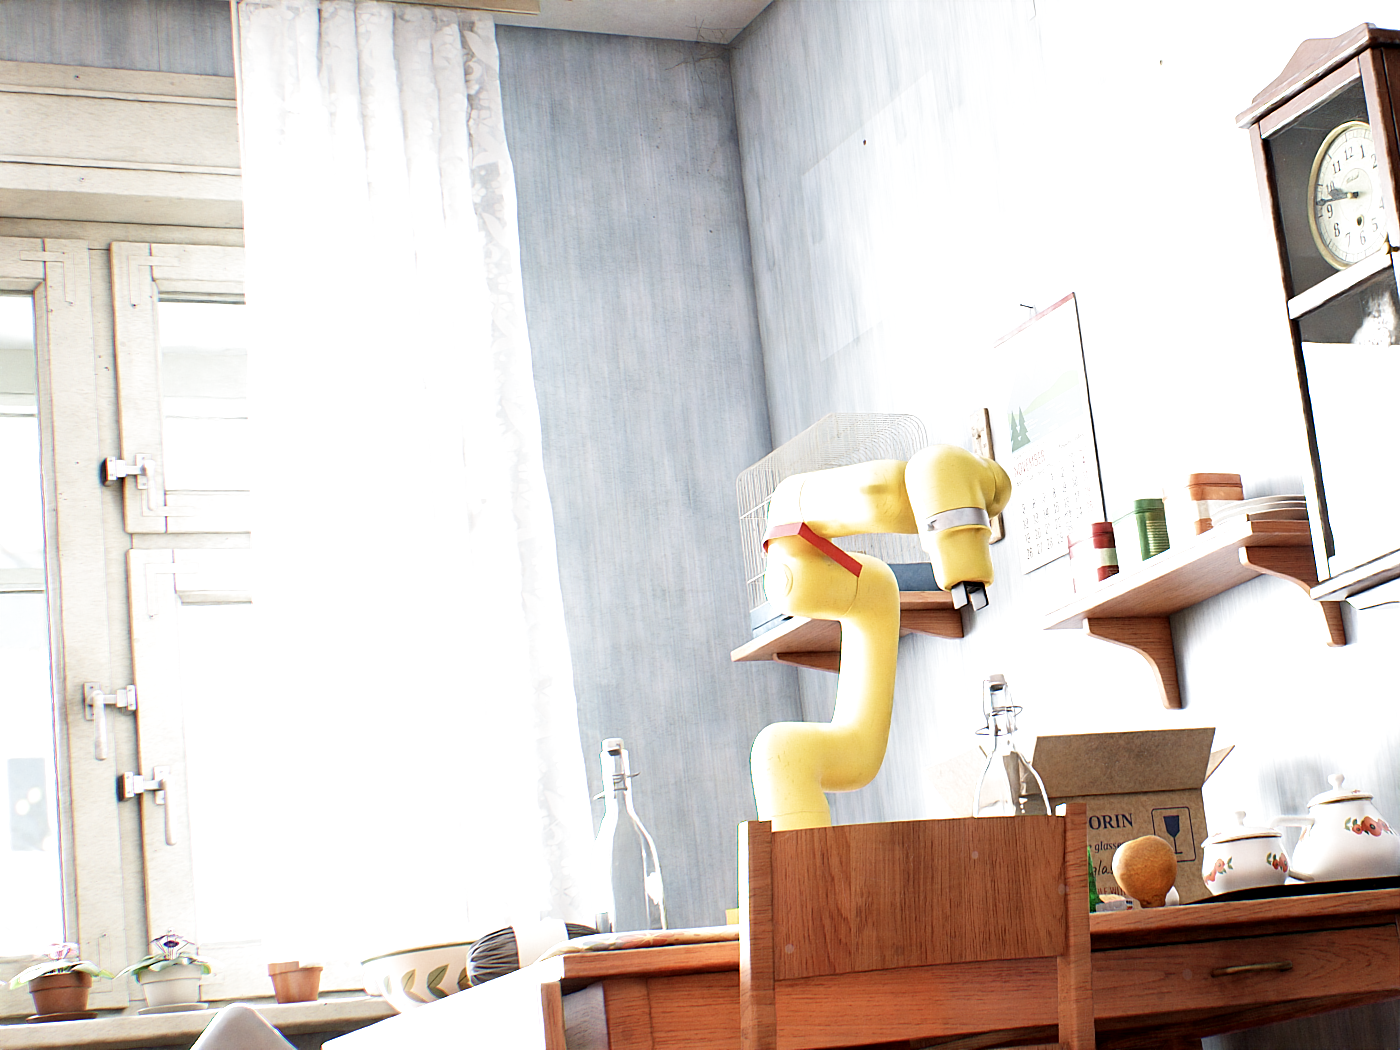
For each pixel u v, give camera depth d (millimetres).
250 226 4684
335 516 4581
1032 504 4484
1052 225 4455
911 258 4846
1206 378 4088
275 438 4568
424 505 4695
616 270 5239
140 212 4920
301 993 4473
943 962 2847
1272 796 3935
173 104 4906
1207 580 3946
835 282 5086
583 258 5213
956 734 4690
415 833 4529
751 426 5284
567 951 2892
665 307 5266
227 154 4928
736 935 2922
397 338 4717
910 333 4845
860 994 3003
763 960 2763
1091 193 4359
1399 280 3486
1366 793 3436
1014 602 4537
